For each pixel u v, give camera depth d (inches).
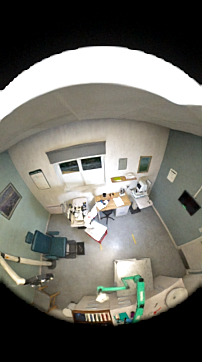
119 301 17.87
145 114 24.59
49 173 63.25
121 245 70.41
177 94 3.77
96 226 55.38
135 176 83.62
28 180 61.59
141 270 29.08
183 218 50.85
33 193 73.43
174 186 62.85
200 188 33.69
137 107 17.10
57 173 67.13
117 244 71.76
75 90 7.21
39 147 46.46
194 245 31.35
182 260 37.97
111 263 56.27
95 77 4.06
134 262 34.16
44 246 44.87
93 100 12.90
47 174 63.36
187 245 39.12
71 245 70.53
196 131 19.45
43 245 44.28
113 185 86.77
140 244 67.99
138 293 13.60
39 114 12.12
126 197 87.09
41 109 9.99
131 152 64.44
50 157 52.91
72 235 81.05
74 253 59.06
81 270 50.43
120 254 62.85
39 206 82.23
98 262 57.67
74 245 70.79
